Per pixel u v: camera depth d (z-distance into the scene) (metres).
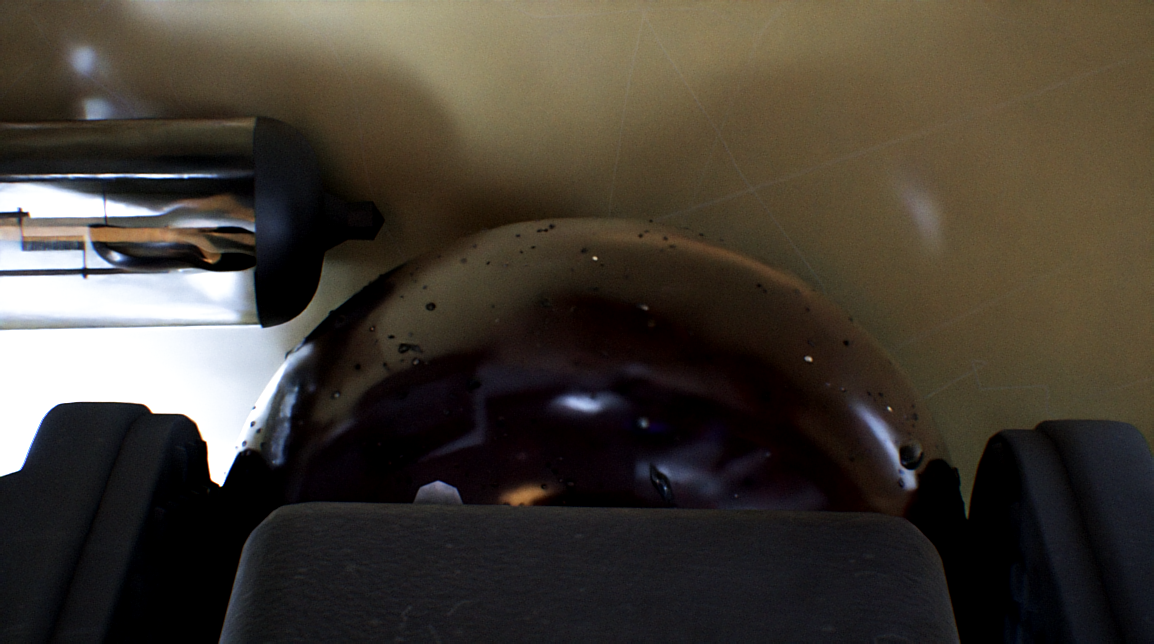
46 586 0.151
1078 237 0.193
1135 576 0.154
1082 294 0.195
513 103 0.198
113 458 0.166
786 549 0.104
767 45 0.192
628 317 0.163
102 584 0.153
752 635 0.099
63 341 0.213
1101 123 0.190
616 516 0.107
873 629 0.099
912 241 0.196
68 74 0.204
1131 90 0.188
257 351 0.210
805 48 0.192
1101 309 0.195
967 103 0.191
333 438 0.163
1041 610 0.158
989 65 0.190
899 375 0.175
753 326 0.165
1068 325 0.196
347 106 0.200
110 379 0.214
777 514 0.107
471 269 0.170
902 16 0.189
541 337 0.162
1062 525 0.161
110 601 0.151
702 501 0.157
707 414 0.159
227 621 0.101
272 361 0.210
